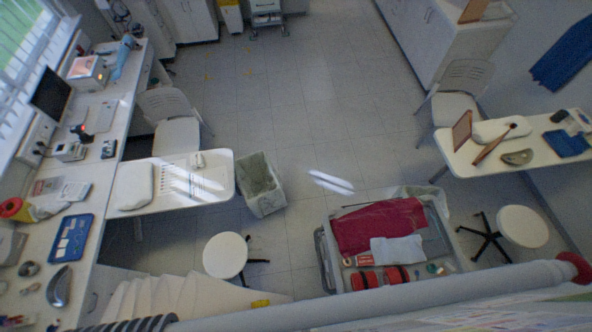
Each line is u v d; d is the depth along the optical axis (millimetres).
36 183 1890
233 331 285
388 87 3312
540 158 1855
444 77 2426
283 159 2812
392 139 2899
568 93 2089
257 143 2932
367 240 1322
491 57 2772
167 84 3306
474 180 2610
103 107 2248
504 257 2231
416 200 1427
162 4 3286
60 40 2425
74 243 1661
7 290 1533
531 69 2297
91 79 2265
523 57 2420
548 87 2208
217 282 469
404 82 3348
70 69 2280
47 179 1914
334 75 3458
